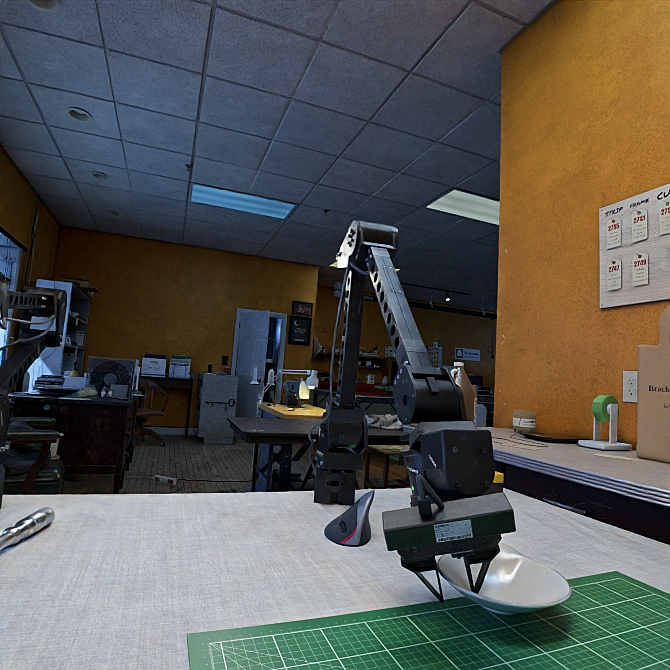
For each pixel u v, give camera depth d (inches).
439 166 152.36
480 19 88.28
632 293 62.79
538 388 78.23
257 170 165.99
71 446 124.17
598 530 31.88
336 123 130.71
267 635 16.29
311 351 297.22
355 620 17.79
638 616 19.05
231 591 19.70
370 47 98.87
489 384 423.94
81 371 245.29
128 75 113.63
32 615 16.26
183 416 265.11
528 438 67.64
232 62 106.81
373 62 103.71
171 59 106.72
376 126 130.88
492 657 15.71
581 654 16.05
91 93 122.19
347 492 34.90
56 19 94.62
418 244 240.81
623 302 64.00
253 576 21.37
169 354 264.70
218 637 15.90
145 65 109.39
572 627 17.99
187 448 222.45
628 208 64.50
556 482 47.42
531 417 73.76
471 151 140.75
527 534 30.28
